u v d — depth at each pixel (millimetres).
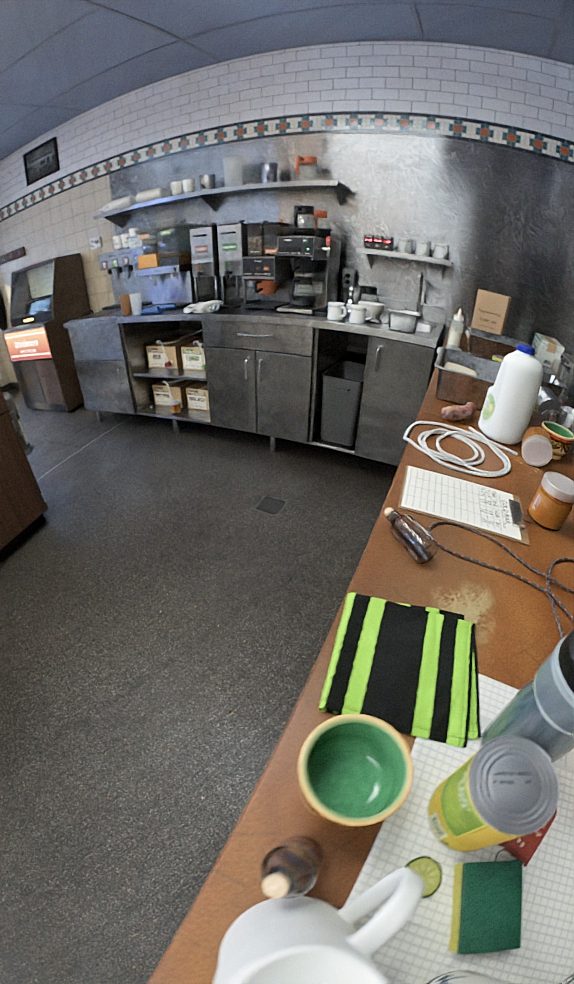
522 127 873
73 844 937
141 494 2152
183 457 2437
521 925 199
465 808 225
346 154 1378
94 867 897
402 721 357
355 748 324
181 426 2779
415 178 1357
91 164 1758
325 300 1892
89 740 1180
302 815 302
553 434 715
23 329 2577
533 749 234
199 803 1058
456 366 1049
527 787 215
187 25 628
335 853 278
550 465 738
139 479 2266
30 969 644
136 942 757
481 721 354
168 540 1870
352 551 1812
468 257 1580
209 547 1832
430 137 1133
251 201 1783
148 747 1177
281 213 1793
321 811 246
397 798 251
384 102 1053
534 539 554
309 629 1508
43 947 701
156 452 2500
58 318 2563
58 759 1124
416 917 234
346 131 1263
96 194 1963
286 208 1758
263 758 1162
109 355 2329
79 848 931
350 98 1088
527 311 1637
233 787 1096
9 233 2385
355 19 581
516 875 228
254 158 1545
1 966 627
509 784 219
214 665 1398
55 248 2427
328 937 142
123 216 2077
